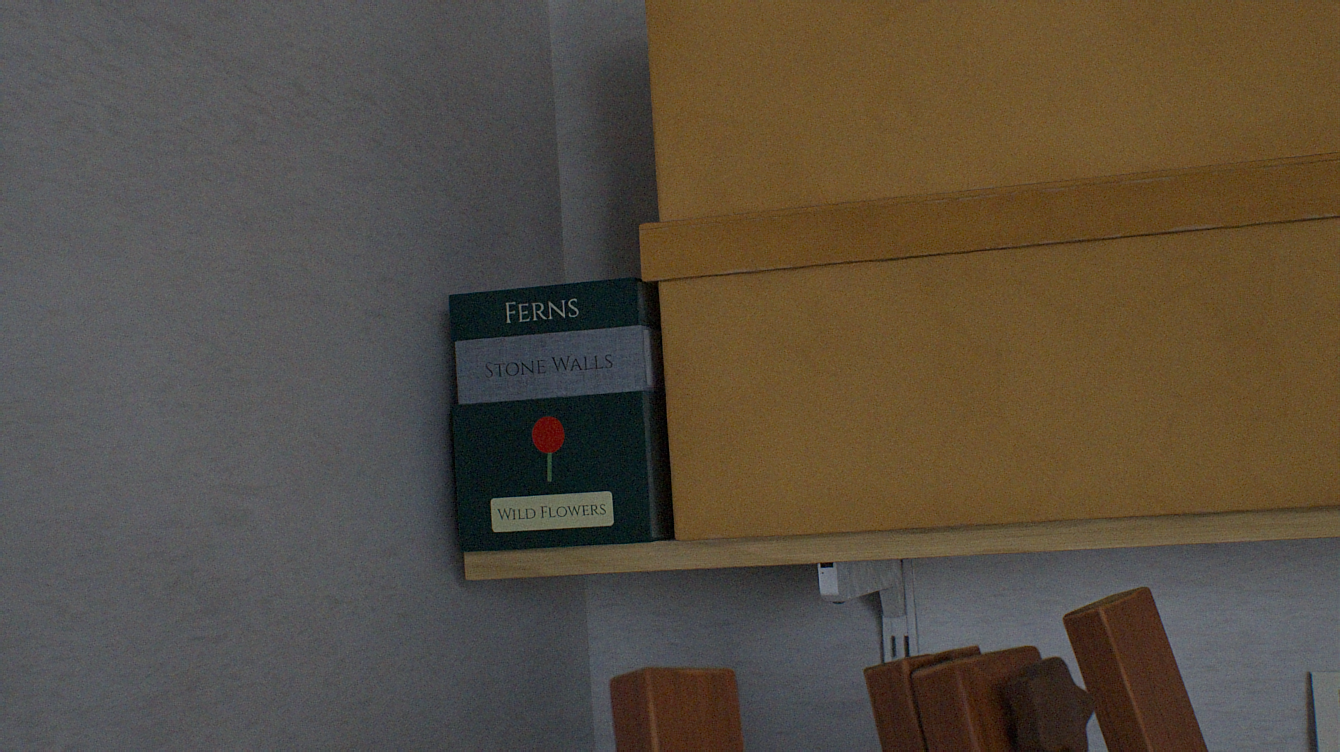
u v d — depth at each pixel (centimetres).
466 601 122.0
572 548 114.9
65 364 80.0
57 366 79.4
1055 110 104.1
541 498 113.3
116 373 83.8
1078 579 135.5
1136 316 102.5
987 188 104.3
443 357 121.4
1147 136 102.7
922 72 106.2
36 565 76.9
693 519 109.1
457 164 126.5
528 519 113.5
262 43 100.1
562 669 139.3
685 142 109.9
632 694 59.9
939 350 105.4
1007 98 104.9
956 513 104.8
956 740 65.0
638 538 111.5
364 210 111.2
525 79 141.5
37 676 76.4
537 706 133.4
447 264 123.3
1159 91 102.7
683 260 109.0
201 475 90.4
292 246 101.7
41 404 78.1
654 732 59.0
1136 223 101.9
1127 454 102.4
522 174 139.2
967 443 104.8
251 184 97.6
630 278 112.6
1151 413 102.1
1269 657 131.7
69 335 80.5
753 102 108.8
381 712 108.1
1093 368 103.0
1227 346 101.1
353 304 108.7
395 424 113.1
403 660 111.6
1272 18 101.2
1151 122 102.7
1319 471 99.6
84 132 82.8
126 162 86.0
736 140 109.0
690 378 109.4
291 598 98.4
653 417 112.9
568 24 147.9
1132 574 134.5
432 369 119.4
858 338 106.7
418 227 119.0
